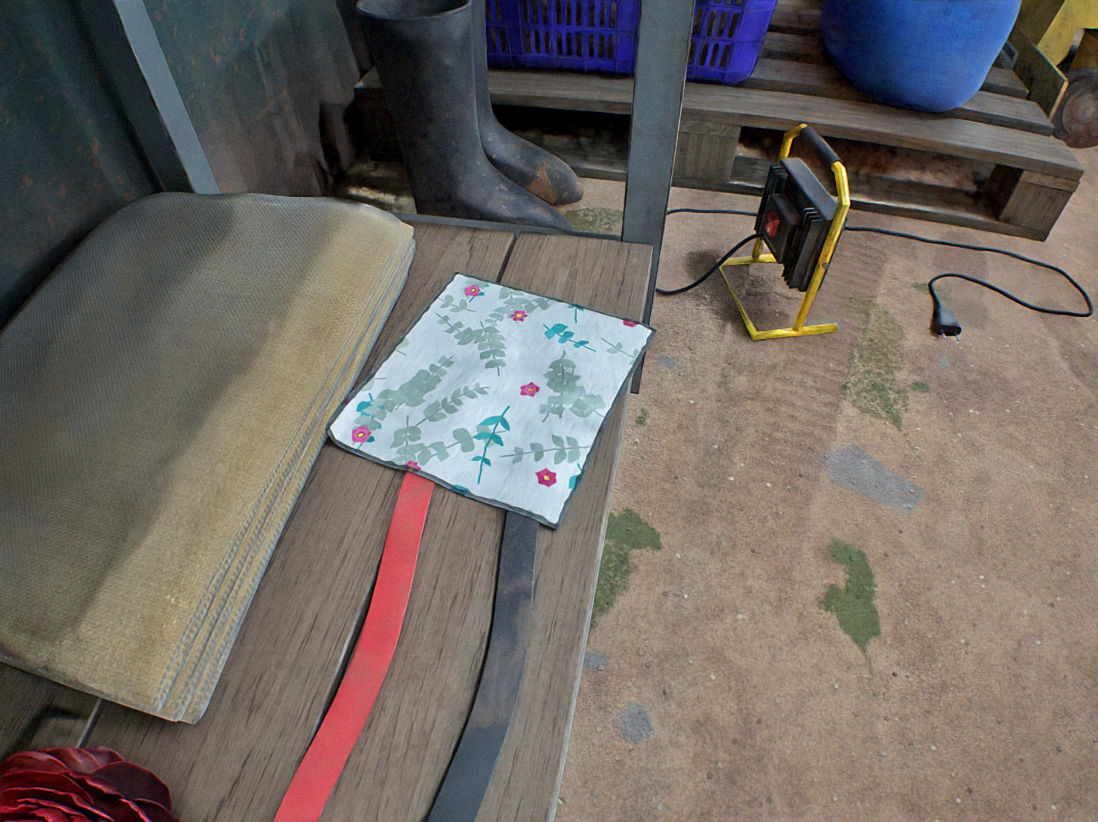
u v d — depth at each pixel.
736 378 0.766
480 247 0.581
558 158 0.981
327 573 0.380
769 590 0.595
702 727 0.520
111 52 0.521
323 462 0.432
